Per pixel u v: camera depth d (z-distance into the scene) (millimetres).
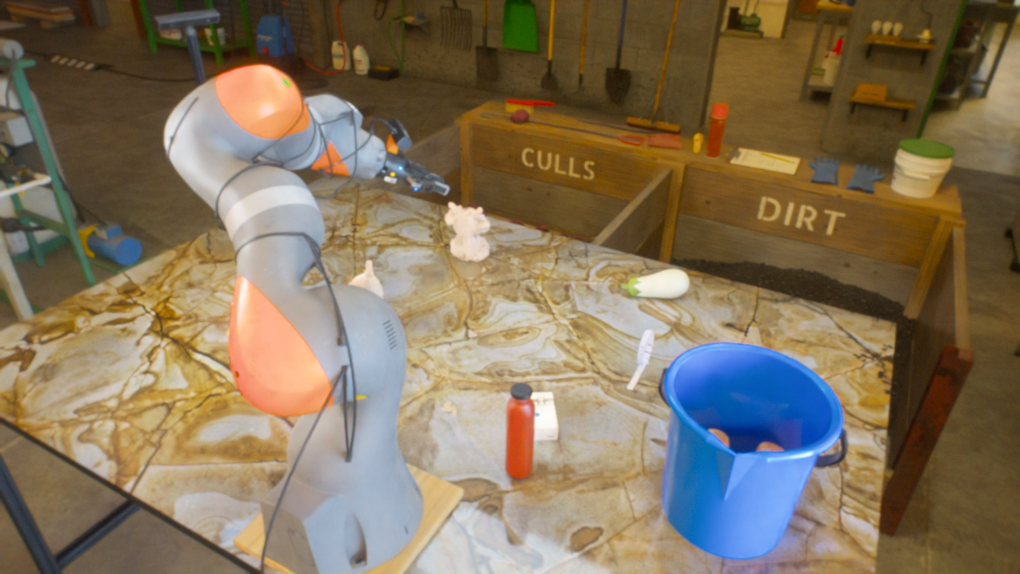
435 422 1378
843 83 5174
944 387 1948
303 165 1301
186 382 1469
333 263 1925
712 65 5699
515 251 2009
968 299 3554
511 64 6486
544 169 3535
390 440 1041
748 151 3223
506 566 1095
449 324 1678
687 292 1830
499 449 1317
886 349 1626
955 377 1920
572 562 1104
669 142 3304
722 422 1253
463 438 1341
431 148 3434
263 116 1045
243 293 922
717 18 5419
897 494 2175
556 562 1104
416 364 1539
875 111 5152
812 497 1231
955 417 2766
